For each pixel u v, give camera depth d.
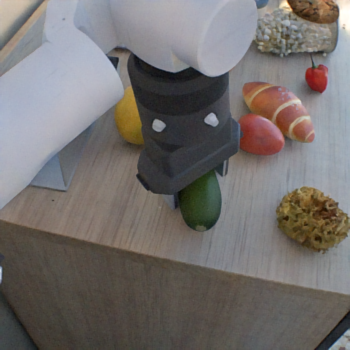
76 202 0.560
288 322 0.578
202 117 0.389
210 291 0.556
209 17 0.285
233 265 0.510
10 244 0.591
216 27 0.294
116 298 0.641
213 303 0.581
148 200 0.566
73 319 0.758
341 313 0.529
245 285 0.519
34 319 0.816
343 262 0.515
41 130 0.279
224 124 0.422
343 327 0.558
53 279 0.644
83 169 0.595
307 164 0.614
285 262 0.514
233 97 0.700
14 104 0.271
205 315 0.616
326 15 0.728
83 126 0.305
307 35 0.744
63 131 0.290
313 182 0.593
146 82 0.368
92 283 0.620
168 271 0.541
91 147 0.621
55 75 0.279
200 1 0.291
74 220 0.542
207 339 0.685
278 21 0.749
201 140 0.413
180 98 0.365
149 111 0.391
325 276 0.502
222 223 0.547
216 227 0.543
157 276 0.557
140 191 0.574
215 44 0.304
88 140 0.630
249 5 0.306
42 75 0.278
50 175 0.580
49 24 0.302
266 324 0.597
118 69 0.681
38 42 0.694
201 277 0.534
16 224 0.536
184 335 0.693
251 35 0.330
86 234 0.530
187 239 0.531
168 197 0.520
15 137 0.269
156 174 0.467
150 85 0.366
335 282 0.497
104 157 0.610
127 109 0.572
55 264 0.602
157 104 0.376
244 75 0.738
